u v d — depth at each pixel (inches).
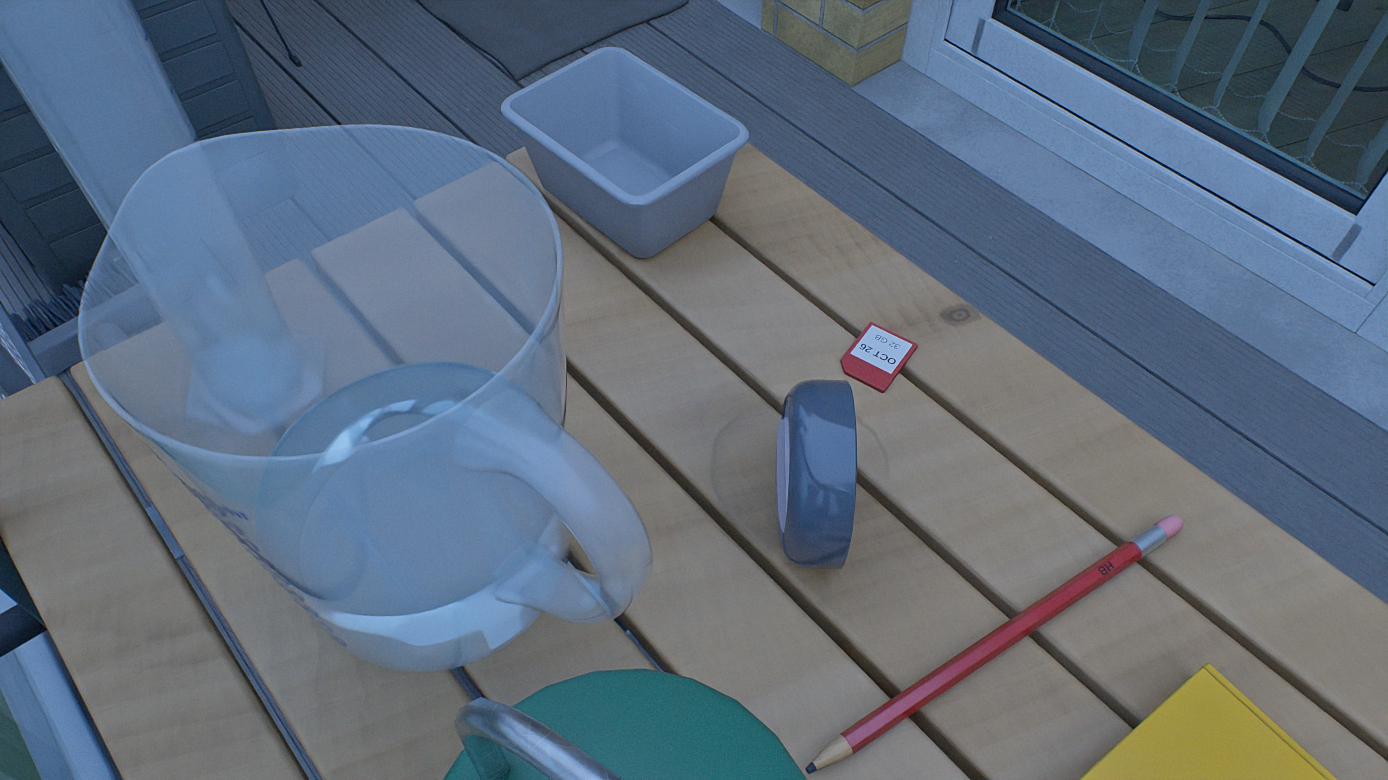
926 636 14.24
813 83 71.89
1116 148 63.39
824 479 13.03
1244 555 15.11
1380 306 55.79
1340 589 14.80
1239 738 12.92
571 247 18.96
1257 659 14.13
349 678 13.77
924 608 14.51
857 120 69.35
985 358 17.41
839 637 14.47
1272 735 12.95
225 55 55.42
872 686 13.79
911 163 66.62
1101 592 14.70
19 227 54.05
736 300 18.18
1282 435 53.35
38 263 56.08
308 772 42.22
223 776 12.97
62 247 56.04
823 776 13.04
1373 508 50.67
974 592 14.68
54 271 56.72
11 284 59.09
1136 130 62.37
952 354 17.45
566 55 73.48
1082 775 13.10
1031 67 65.91
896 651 14.10
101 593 14.51
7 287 58.86
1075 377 55.61
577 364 17.25
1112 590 14.73
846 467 13.03
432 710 13.51
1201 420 53.90
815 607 14.60
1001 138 68.29
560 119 19.51
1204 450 52.78
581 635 14.18
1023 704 13.66
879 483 15.83
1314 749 13.37
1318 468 52.10
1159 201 62.98
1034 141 68.12
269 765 13.06
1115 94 62.19
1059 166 66.55
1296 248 57.75
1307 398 54.88
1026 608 14.34
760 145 67.61
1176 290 59.74
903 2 69.38
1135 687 13.84
